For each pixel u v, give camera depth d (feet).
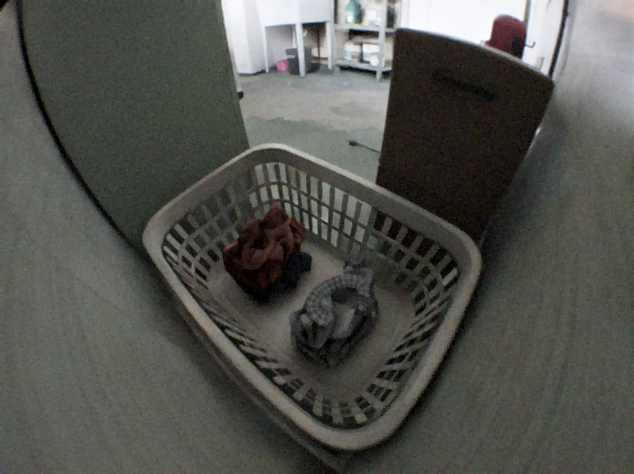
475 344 0.792
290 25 6.113
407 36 0.885
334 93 4.963
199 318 1.019
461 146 1.132
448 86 0.954
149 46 0.865
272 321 1.860
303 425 0.755
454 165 1.238
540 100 0.666
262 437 0.836
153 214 1.585
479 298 1.140
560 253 0.480
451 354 1.001
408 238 1.908
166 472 0.239
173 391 0.576
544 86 0.609
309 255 2.047
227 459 0.459
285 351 1.714
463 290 1.105
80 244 0.622
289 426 1.250
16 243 0.216
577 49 0.516
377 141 3.515
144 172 1.358
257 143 3.552
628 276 0.172
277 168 2.017
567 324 0.311
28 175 0.340
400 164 1.504
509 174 1.021
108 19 0.524
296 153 1.814
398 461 0.589
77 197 0.836
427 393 0.915
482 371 0.582
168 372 0.661
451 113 1.046
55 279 0.342
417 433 0.664
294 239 1.830
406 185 1.585
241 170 1.892
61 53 0.417
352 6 4.598
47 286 0.292
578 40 0.475
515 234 1.062
